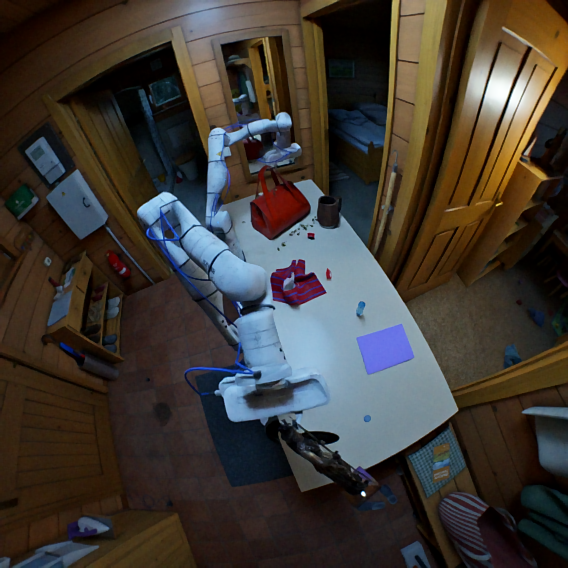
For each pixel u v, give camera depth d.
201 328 1.835
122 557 0.364
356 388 0.818
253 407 0.373
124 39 0.474
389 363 0.843
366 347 0.897
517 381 0.414
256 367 0.360
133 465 1.132
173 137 2.863
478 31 0.203
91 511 0.594
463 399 0.730
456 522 0.392
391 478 1.008
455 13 0.189
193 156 2.935
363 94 3.184
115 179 1.265
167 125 2.727
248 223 1.408
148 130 2.633
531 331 1.303
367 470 1.084
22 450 0.445
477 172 0.708
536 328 1.298
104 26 0.374
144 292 2.129
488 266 1.744
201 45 0.688
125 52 0.530
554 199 1.329
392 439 0.672
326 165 1.718
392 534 0.723
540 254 1.770
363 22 1.515
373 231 1.246
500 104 0.394
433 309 1.674
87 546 0.333
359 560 0.640
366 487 0.344
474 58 0.266
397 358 0.849
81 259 1.386
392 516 0.816
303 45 0.835
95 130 0.923
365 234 2.207
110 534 0.447
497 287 1.660
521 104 0.381
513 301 1.532
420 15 0.248
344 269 1.136
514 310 1.479
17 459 0.394
